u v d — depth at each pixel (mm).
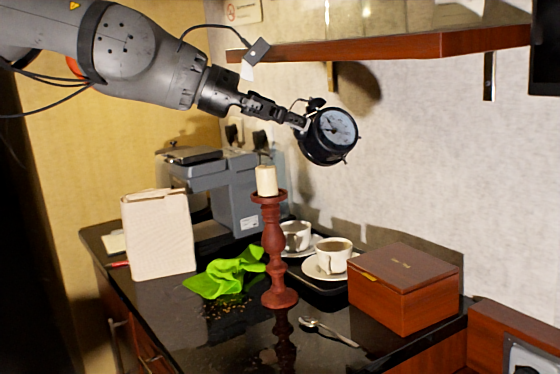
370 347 836
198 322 962
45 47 655
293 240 1175
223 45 1594
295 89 1306
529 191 805
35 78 752
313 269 1085
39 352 2459
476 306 900
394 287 843
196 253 1234
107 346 1703
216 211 1352
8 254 3771
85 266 1609
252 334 906
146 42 671
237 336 904
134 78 687
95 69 660
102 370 1711
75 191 1547
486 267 913
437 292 870
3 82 1842
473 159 882
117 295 1289
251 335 903
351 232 1241
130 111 1586
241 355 848
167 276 1171
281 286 1000
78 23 642
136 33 662
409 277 867
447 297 886
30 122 1443
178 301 1050
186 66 717
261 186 933
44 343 2533
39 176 1484
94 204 1585
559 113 735
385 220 1122
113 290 1321
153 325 967
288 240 1178
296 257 1194
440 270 881
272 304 986
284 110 735
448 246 980
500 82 804
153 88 719
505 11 769
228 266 1124
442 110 915
